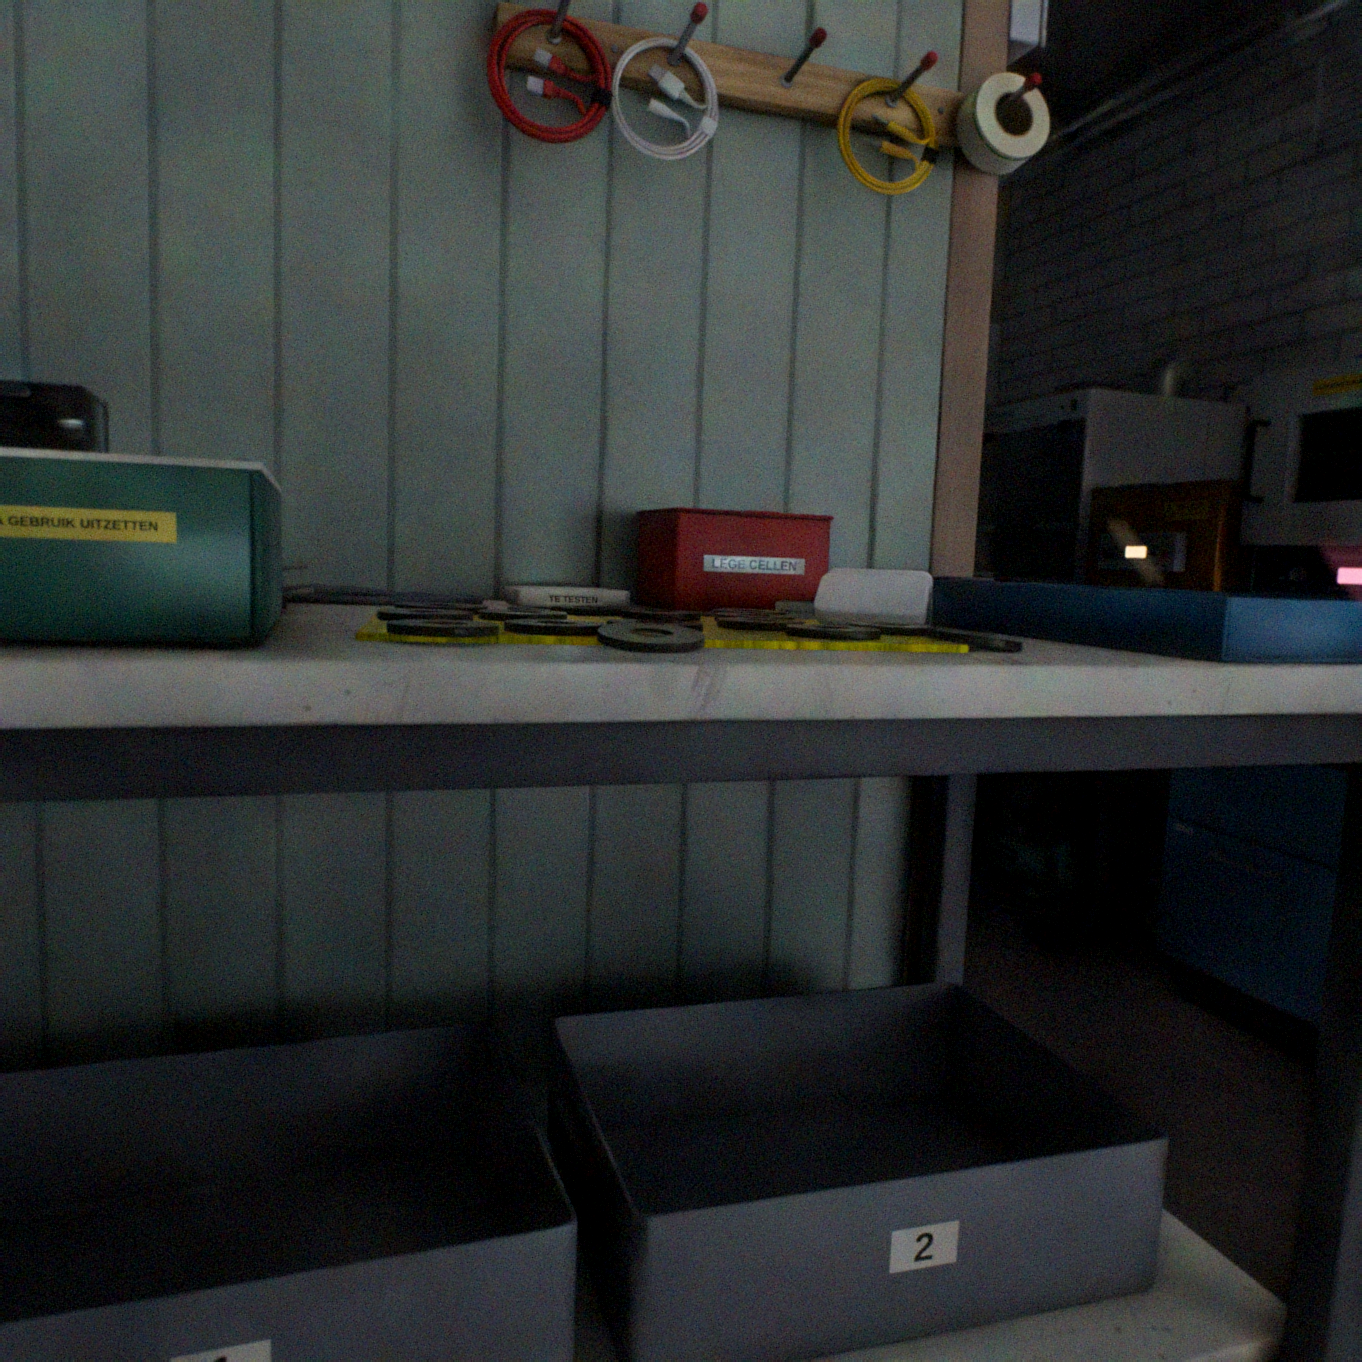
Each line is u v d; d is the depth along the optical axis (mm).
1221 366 2956
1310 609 605
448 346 989
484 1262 627
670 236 1040
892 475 1143
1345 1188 692
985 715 525
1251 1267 1414
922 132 1079
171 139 900
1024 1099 939
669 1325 668
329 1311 599
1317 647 610
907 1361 708
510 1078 827
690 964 1138
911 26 1091
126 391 912
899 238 1114
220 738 454
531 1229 760
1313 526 2054
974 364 1156
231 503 441
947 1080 1058
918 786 1197
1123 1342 732
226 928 989
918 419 1145
